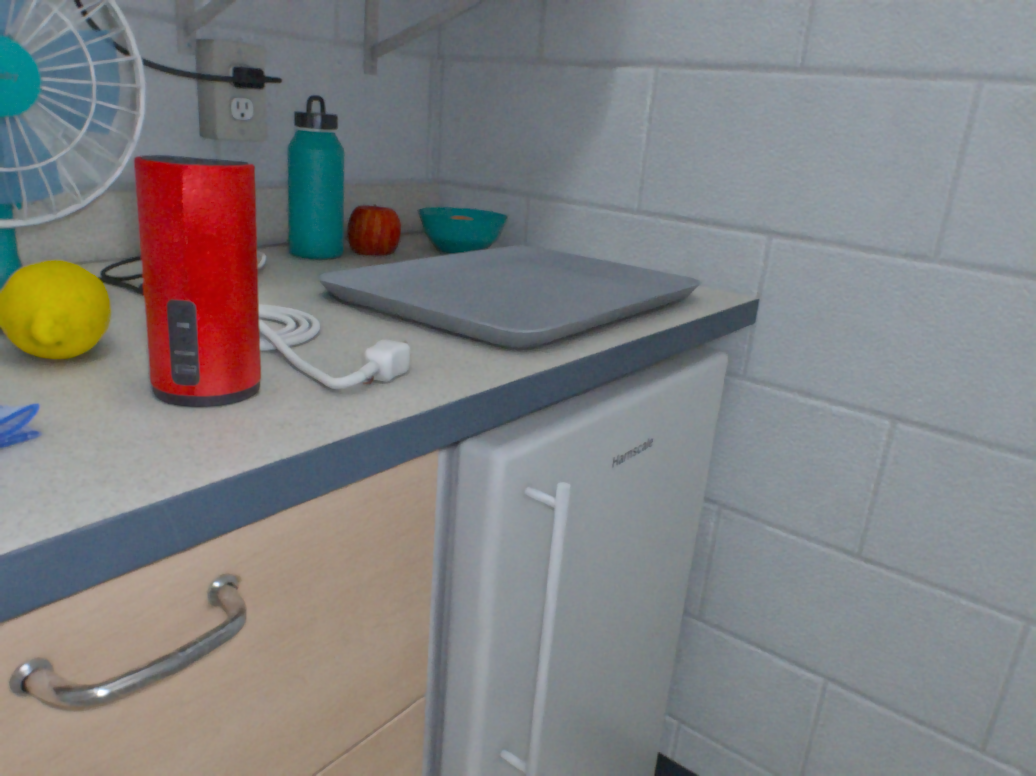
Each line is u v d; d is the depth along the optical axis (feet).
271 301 2.660
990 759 3.277
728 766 4.099
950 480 3.133
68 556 1.230
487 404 2.009
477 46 4.090
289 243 3.420
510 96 4.032
